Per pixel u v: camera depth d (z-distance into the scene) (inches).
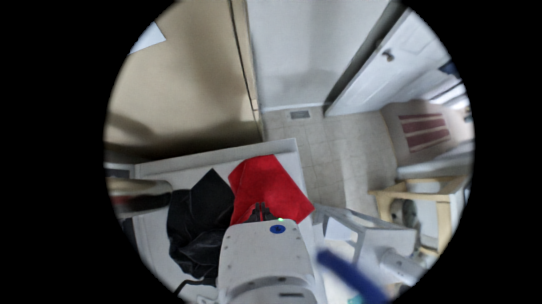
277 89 42.83
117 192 5.42
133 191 6.78
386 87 40.31
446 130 72.95
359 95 43.63
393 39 19.93
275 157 13.83
